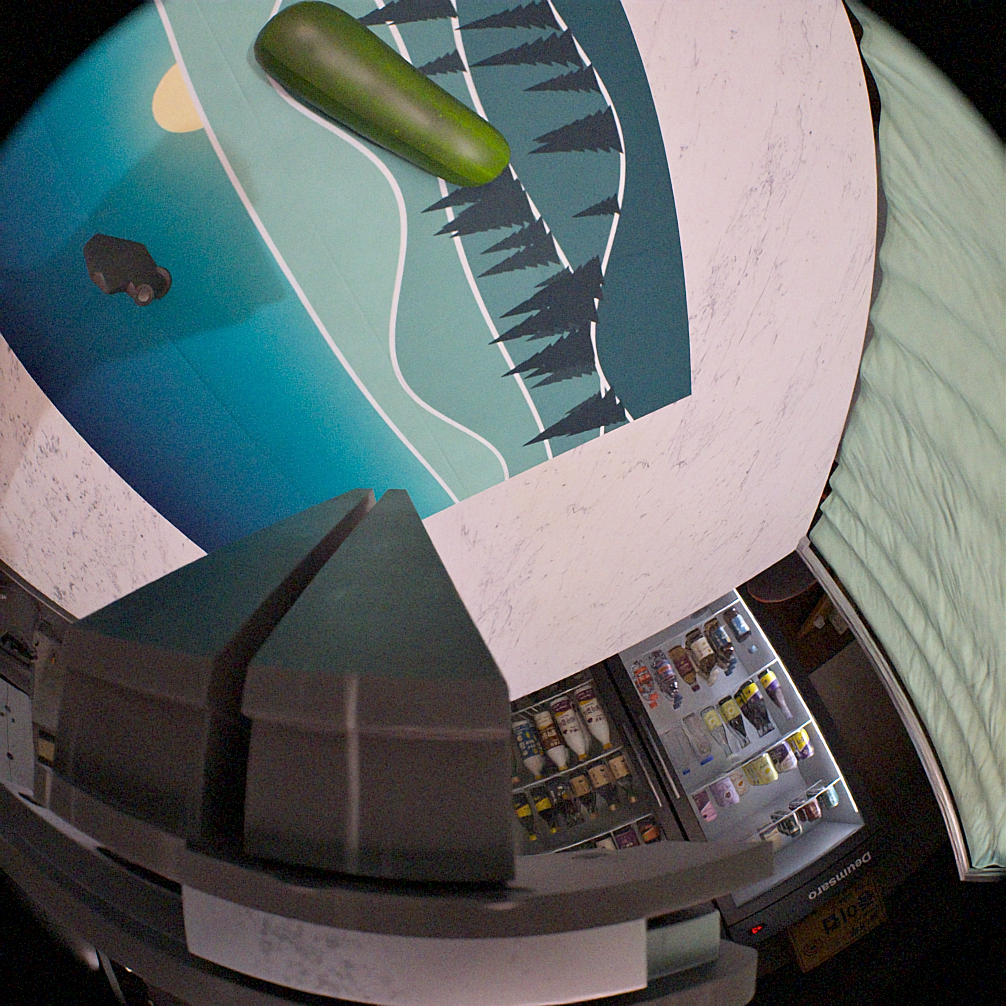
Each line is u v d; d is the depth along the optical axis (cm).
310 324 23.4
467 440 33.6
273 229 18.5
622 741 142.7
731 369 36.5
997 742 24.7
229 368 23.2
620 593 60.4
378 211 19.9
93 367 18.5
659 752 135.3
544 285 26.3
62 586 27.9
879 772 132.4
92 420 20.6
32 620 25.1
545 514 42.8
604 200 22.8
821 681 174.4
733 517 56.4
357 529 8.3
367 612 5.0
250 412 25.8
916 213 21.6
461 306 25.8
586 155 20.3
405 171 18.7
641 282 27.9
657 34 13.7
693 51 14.7
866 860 77.2
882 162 20.8
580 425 36.0
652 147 20.4
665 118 18.8
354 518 10.1
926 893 69.5
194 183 14.5
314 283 21.7
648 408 36.9
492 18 12.3
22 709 16.9
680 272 27.9
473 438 33.6
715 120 19.0
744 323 33.0
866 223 26.7
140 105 9.0
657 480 44.7
